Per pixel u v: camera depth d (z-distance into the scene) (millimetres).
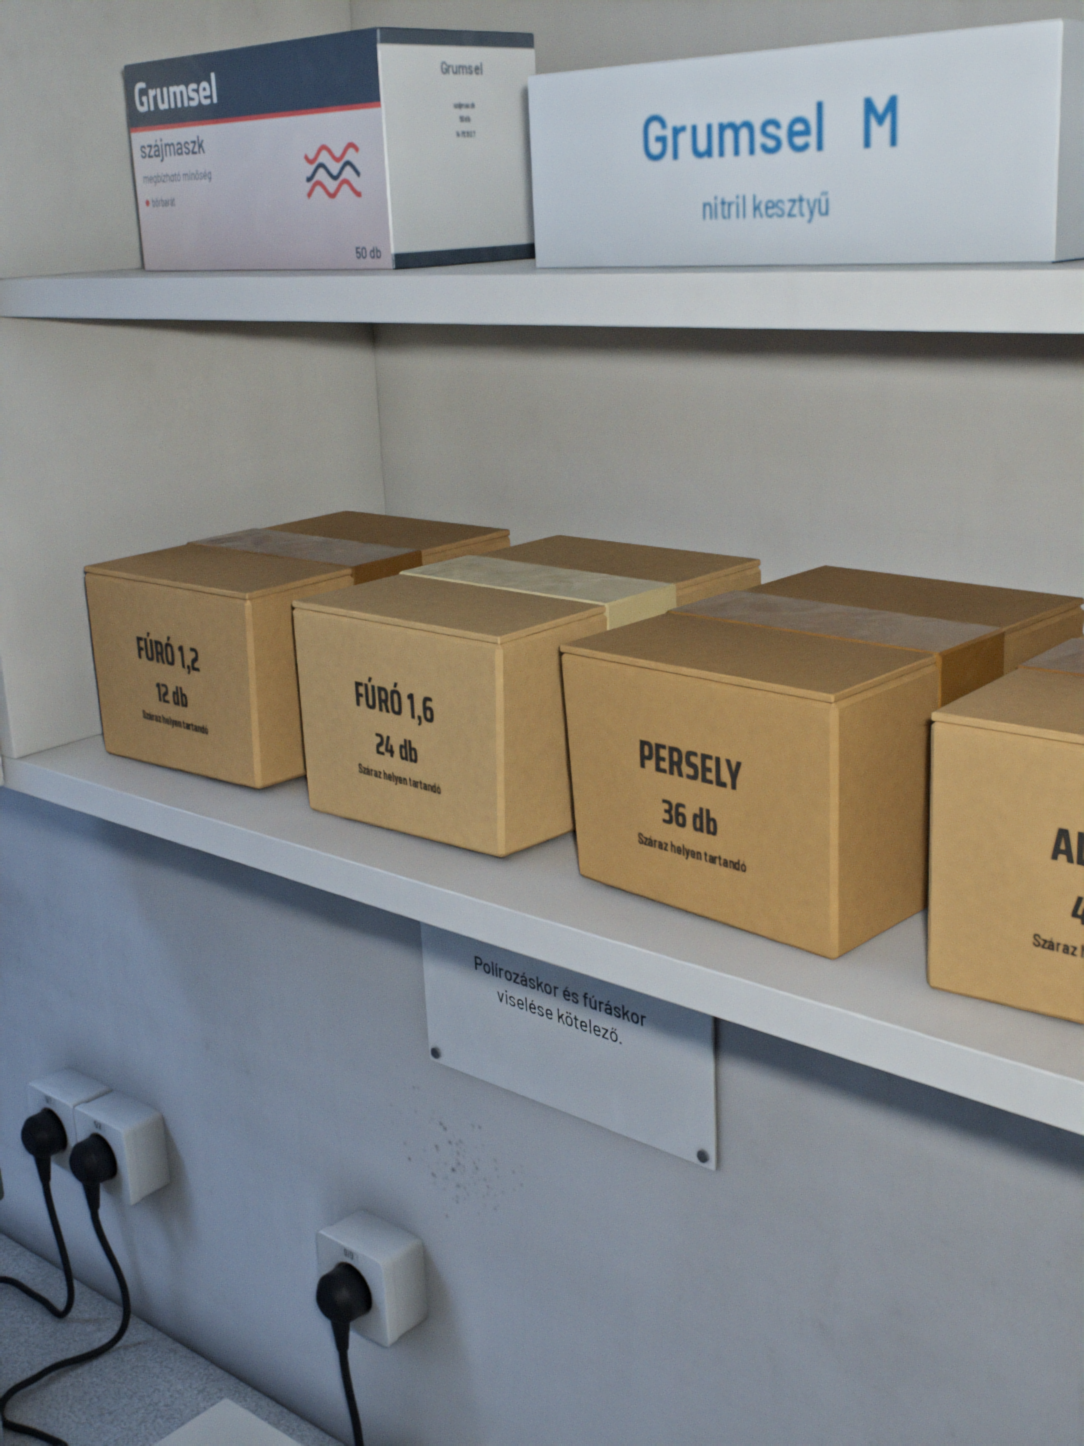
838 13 816
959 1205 953
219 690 848
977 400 816
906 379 837
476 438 1031
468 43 753
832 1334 1037
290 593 837
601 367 957
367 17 1009
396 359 1059
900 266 571
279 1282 1419
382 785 785
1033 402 798
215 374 984
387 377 1068
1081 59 537
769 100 598
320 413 1045
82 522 935
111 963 1473
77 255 908
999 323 527
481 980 1161
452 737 746
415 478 1072
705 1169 1073
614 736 688
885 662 650
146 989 1446
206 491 992
